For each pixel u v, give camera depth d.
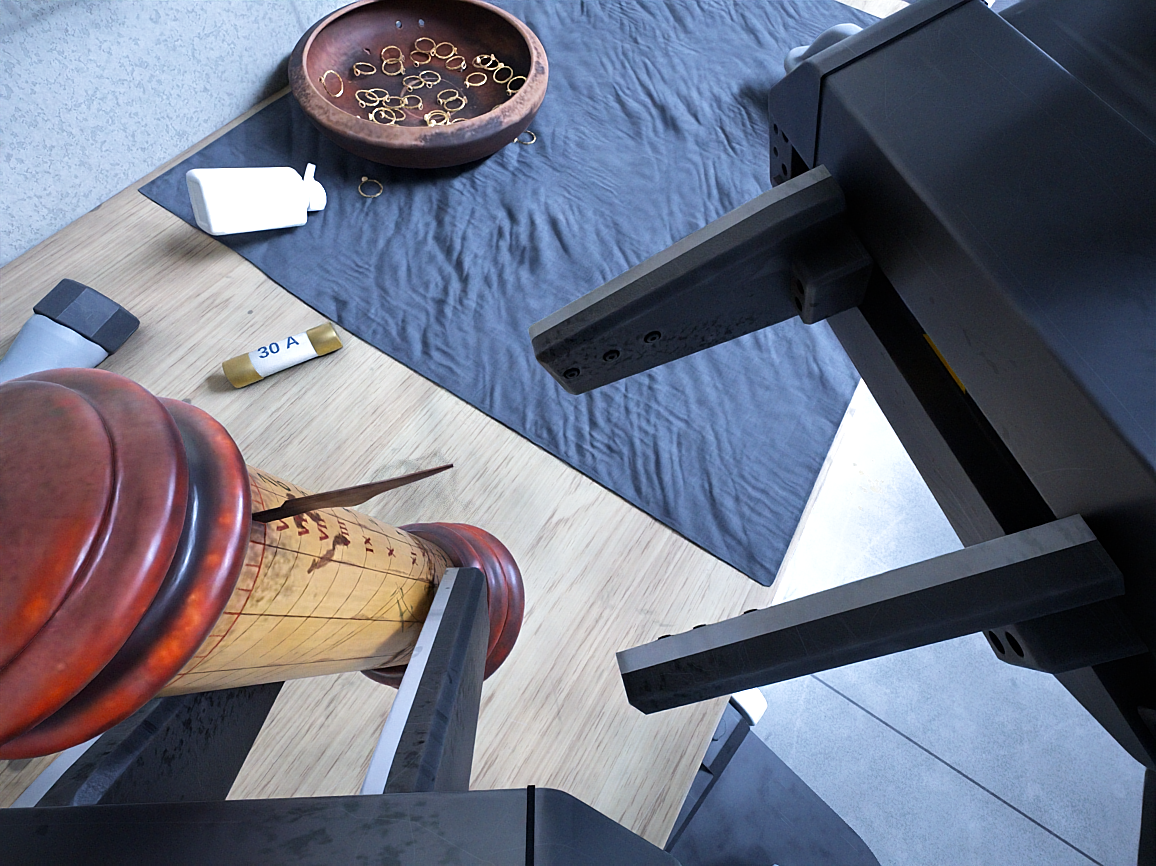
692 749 0.283
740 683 0.067
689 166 0.487
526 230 0.437
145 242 0.405
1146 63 0.062
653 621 0.311
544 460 0.350
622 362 0.106
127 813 0.052
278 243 0.412
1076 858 1.019
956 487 0.087
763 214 0.085
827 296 0.090
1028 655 0.062
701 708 0.292
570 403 0.369
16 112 0.352
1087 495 0.056
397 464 0.342
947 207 0.062
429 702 0.078
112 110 0.397
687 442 0.362
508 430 0.358
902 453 1.385
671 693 0.069
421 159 0.414
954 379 0.085
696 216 0.459
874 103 0.071
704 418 0.371
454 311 0.396
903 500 1.326
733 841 0.856
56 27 0.347
